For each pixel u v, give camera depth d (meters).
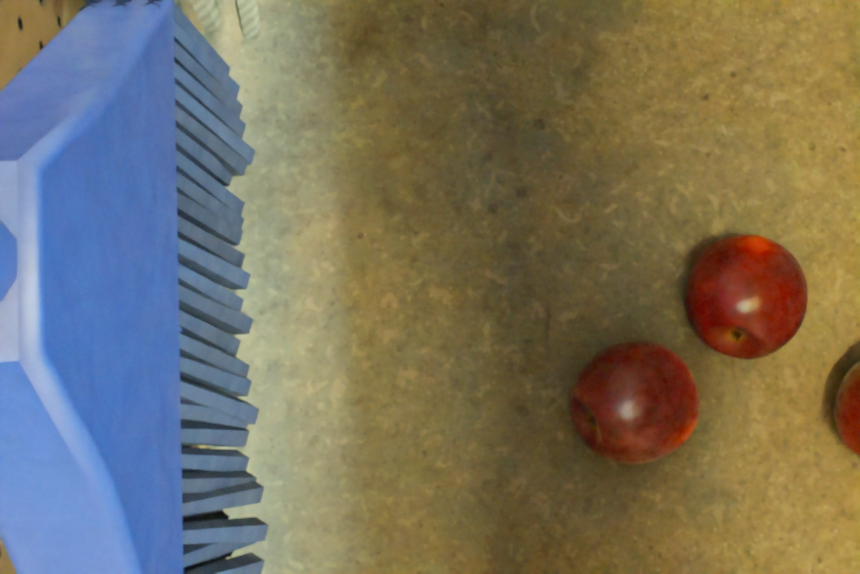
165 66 0.295
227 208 0.394
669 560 0.542
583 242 0.570
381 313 0.552
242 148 0.421
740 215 0.581
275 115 0.567
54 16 0.427
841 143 0.595
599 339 0.560
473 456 0.543
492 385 0.551
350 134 0.569
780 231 0.581
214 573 0.317
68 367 0.178
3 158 0.169
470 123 0.576
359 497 0.534
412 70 0.579
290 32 0.576
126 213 0.231
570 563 0.537
